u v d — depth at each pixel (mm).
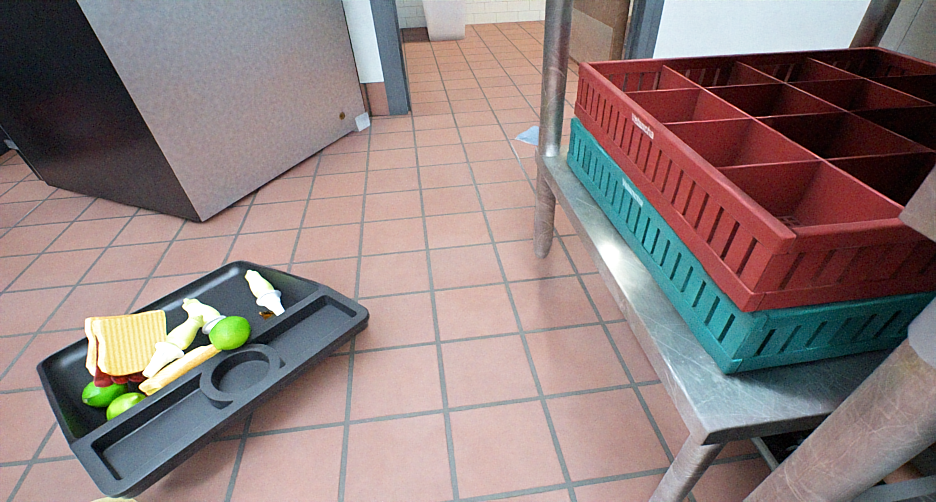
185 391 687
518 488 644
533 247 1100
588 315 913
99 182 1271
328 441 711
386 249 1111
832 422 273
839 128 567
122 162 1157
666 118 665
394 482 656
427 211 1243
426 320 916
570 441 699
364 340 878
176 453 589
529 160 1472
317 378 809
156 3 970
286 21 1288
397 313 934
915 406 221
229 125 1209
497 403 758
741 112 562
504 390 778
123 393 765
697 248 455
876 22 777
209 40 1098
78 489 659
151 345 799
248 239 1162
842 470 272
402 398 771
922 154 463
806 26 1806
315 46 1412
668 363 474
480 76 2218
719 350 456
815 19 1792
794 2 1736
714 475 649
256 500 641
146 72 988
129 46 944
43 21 914
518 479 655
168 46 1015
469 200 1283
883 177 479
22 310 972
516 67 2325
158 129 1043
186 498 645
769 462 660
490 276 1019
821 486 290
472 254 1085
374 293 985
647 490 636
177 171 1110
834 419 272
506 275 1020
